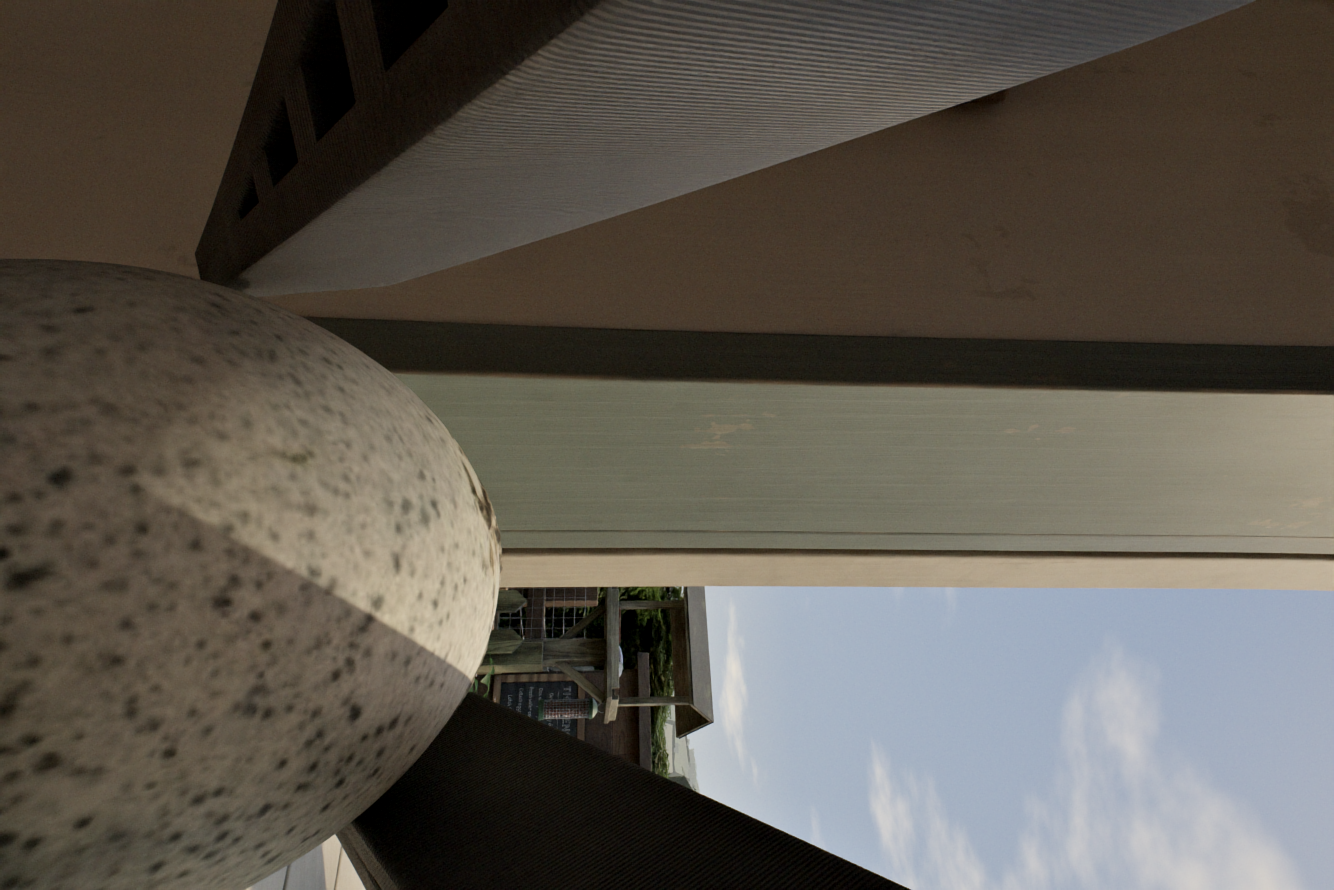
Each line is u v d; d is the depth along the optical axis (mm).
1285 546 226
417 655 52
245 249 54
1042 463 183
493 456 171
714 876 51
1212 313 175
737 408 160
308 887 530
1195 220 190
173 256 156
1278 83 221
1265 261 185
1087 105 210
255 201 53
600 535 204
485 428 162
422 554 52
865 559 222
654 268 167
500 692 3762
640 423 163
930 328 166
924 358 160
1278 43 230
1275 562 234
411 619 51
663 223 174
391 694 51
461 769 69
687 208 177
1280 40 231
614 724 3758
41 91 175
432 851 58
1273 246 188
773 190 183
